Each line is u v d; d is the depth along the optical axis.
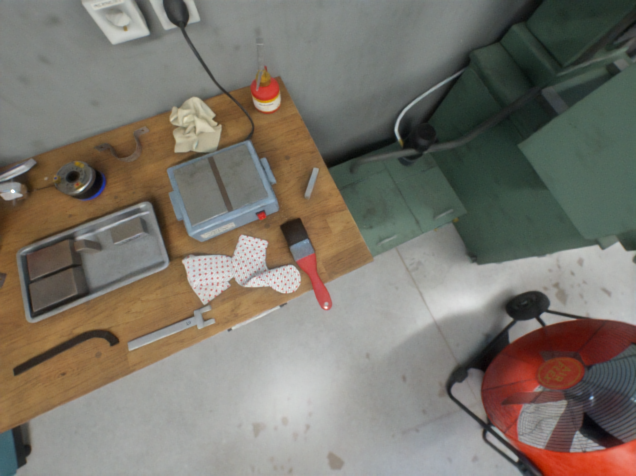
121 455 1.148
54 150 0.628
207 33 0.562
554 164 0.617
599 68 0.976
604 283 1.492
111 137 0.646
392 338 1.349
